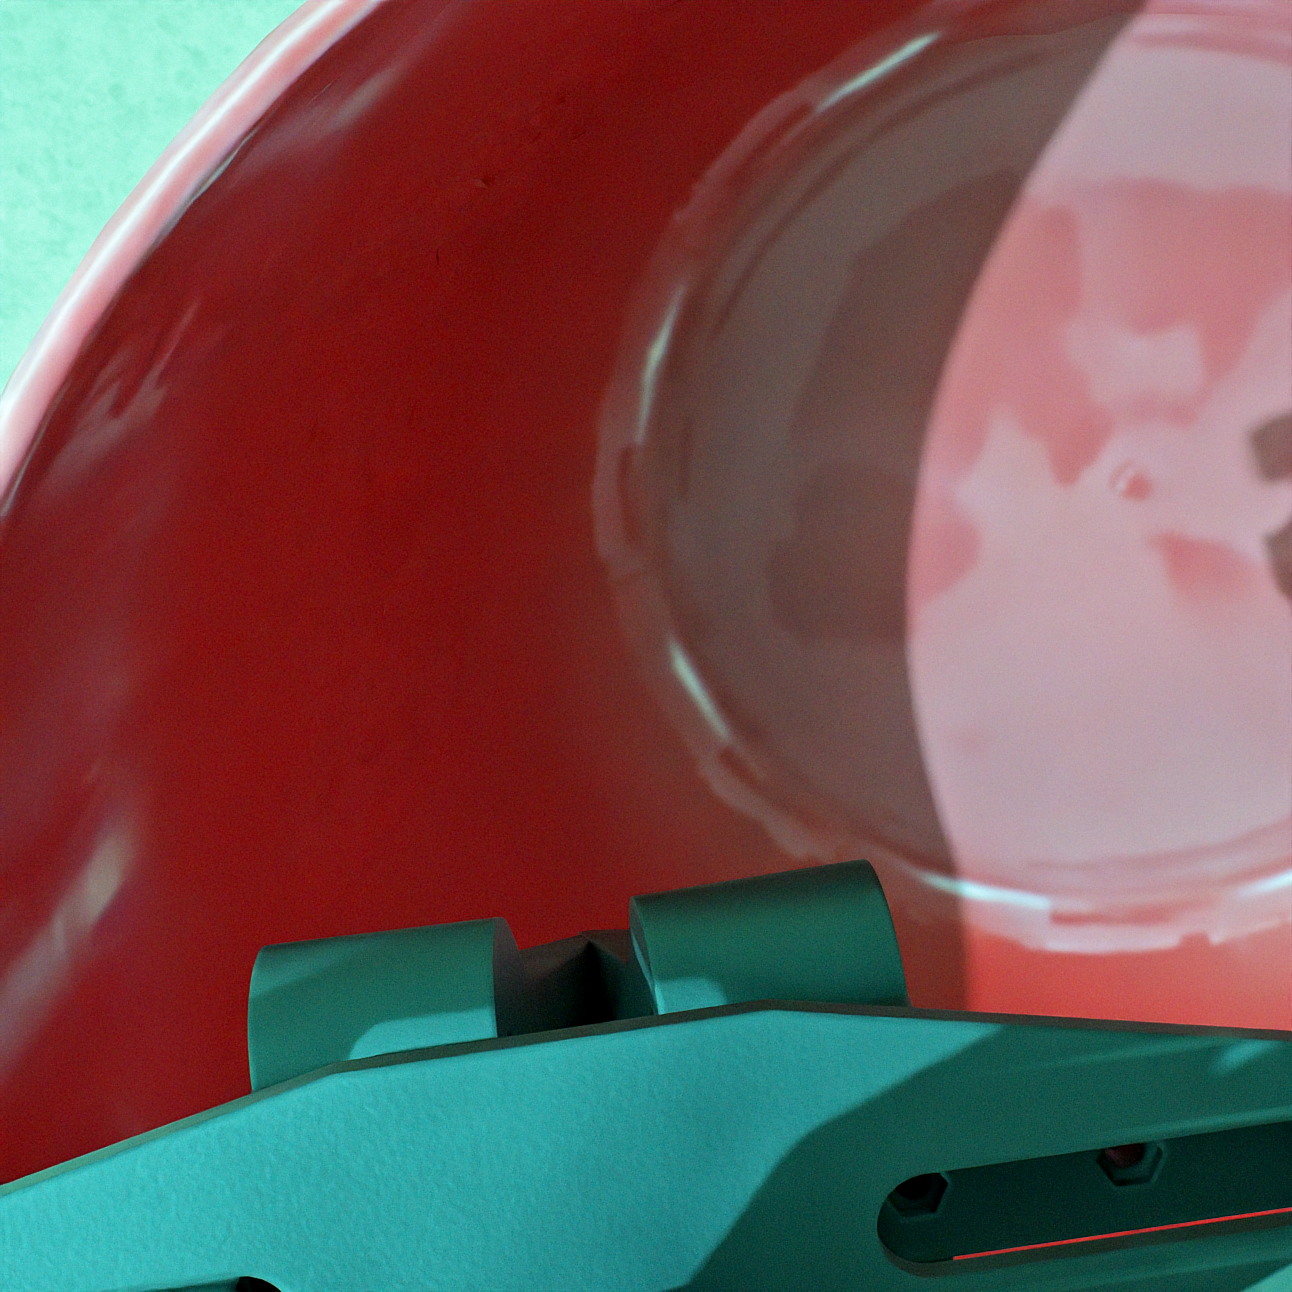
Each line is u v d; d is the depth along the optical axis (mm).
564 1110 183
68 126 396
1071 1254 186
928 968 440
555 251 379
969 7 378
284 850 363
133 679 320
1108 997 442
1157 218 395
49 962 311
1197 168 392
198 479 318
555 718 414
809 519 415
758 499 414
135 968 331
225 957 350
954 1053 183
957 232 396
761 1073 183
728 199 391
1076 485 412
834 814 437
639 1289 185
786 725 430
